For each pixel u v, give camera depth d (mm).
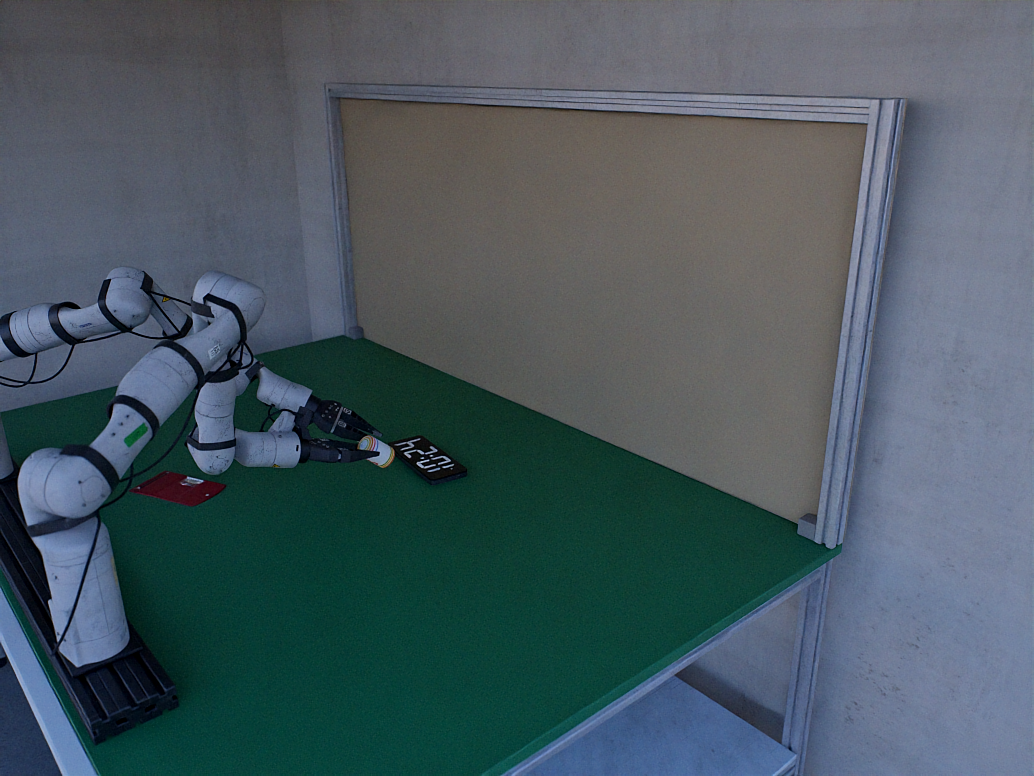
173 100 2845
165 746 1219
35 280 2718
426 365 2731
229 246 3099
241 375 1950
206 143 2951
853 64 1527
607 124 1924
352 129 2747
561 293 2174
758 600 1547
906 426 1614
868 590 1762
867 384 1654
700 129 1738
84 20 2618
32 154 2622
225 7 2875
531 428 2258
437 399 2457
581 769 1837
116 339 2927
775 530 1760
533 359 2323
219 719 1268
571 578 1604
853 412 1593
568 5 1996
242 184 3071
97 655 1318
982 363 1482
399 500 1895
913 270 1534
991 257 1430
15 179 2610
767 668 2020
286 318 3322
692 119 1748
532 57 2124
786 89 1635
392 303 2813
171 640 1443
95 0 2623
